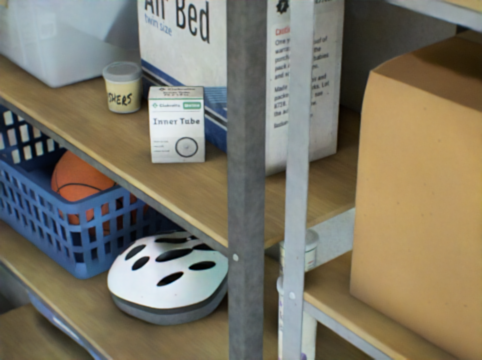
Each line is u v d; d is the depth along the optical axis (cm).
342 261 125.4
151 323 182.8
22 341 245.4
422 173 102.4
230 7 112.5
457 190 99.4
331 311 115.9
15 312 256.4
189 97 144.9
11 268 200.8
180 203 138.8
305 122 108.2
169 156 149.6
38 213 218.6
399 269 110.1
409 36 154.4
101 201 187.8
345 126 162.5
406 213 106.2
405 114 101.5
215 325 182.4
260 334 136.0
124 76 162.8
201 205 138.3
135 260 180.3
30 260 202.1
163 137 148.0
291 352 125.4
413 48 154.5
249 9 111.0
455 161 98.3
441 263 104.6
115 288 181.0
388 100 102.8
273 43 136.2
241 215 124.6
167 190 142.3
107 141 156.9
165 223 205.4
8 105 174.8
